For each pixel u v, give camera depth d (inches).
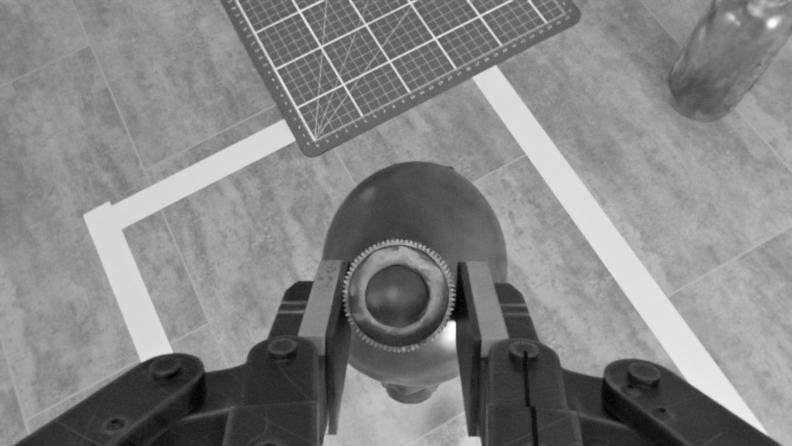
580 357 20.10
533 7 24.85
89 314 21.97
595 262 21.15
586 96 23.40
